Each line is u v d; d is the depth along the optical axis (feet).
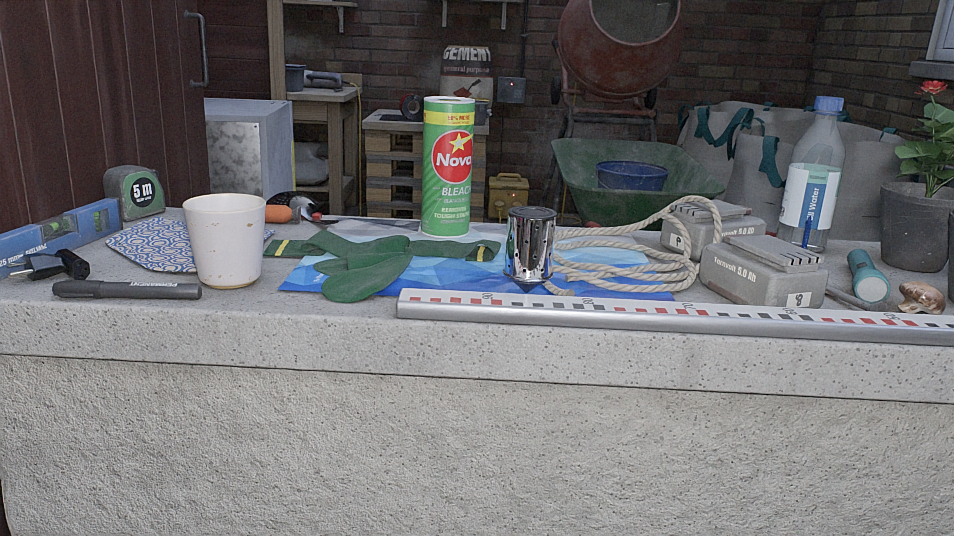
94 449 2.501
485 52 13.408
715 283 2.581
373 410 2.407
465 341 2.236
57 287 2.254
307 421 2.431
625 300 2.306
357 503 2.531
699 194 8.709
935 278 2.859
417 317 2.229
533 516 2.536
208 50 8.755
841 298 2.529
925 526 2.496
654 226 9.143
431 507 2.527
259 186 7.053
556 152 10.463
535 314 2.213
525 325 2.228
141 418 2.452
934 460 2.404
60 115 3.889
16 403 2.443
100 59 4.265
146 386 2.412
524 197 14.210
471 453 2.453
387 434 2.437
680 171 10.565
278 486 2.514
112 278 2.465
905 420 2.362
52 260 2.417
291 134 8.238
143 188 3.163
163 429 2.462
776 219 9.515
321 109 12.790
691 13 13.858
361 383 2.383
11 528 2.616
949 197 3.016
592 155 11.251
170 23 5.182
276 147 7.392
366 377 2.377
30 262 2.375
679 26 10.568
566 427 2.405
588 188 8.759
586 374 2.260
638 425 2.399
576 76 11.139
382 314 2.262
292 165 8.346
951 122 2.821
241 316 2.233
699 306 2.283
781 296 2.344
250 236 2.367
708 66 14.166
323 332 2.241
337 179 13.189
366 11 14.038
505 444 2.434
